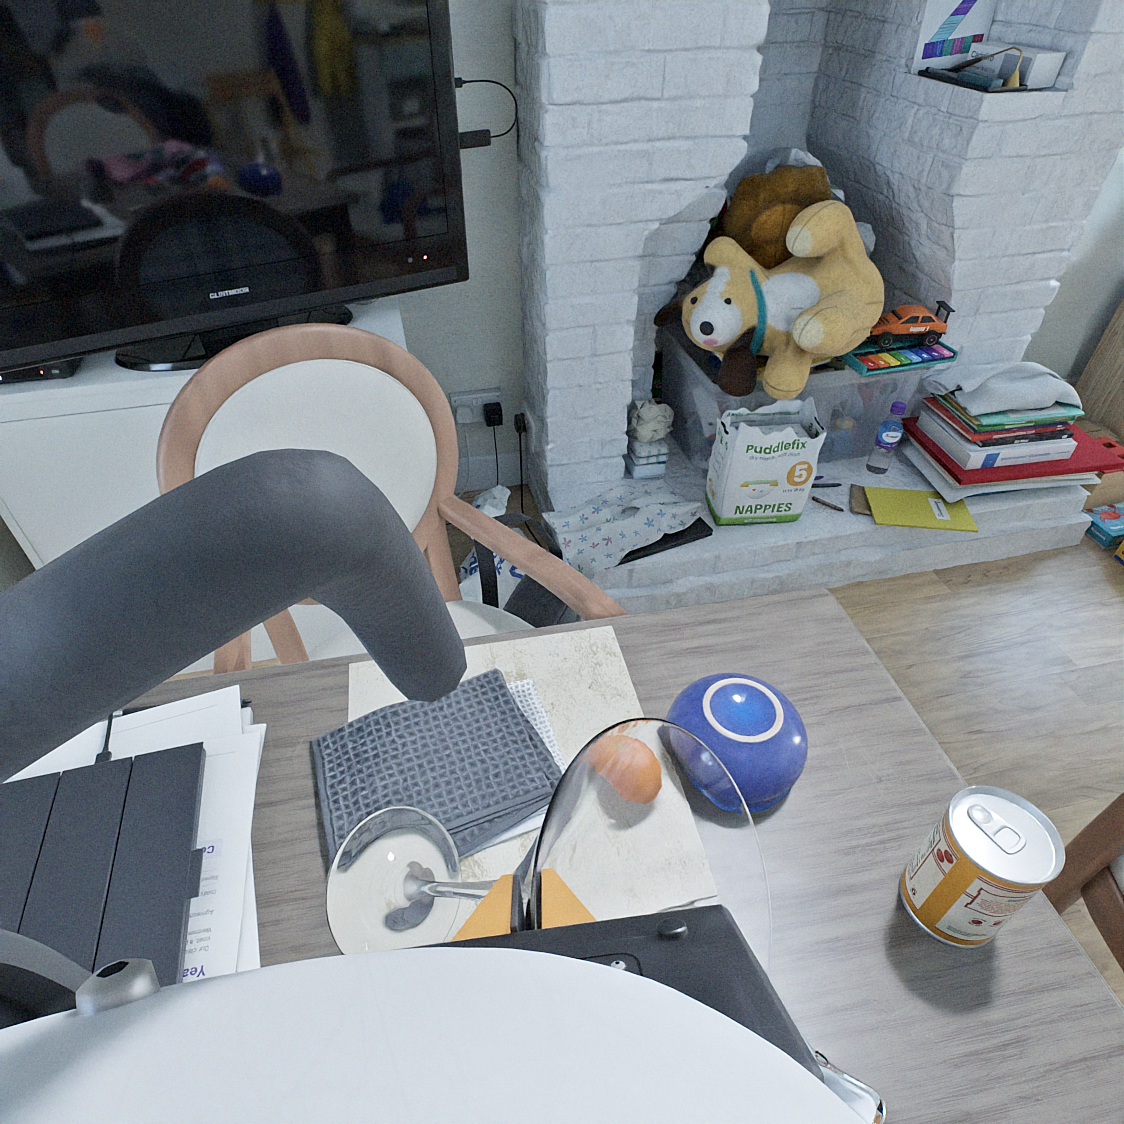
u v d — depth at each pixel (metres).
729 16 1.332
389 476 1.064
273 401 0.948
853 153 1.990
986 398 1.845
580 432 1.874
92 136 1.035
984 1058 0.493
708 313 1.665
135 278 1.164
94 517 1.400
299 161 1.173
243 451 0.949
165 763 0.628
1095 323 2.389
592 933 0.148
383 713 0.676
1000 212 1.723
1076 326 2.380
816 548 1.857
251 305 1.266
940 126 1.668
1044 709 1.620
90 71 0.993
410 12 1.123
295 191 1.196
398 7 1.112
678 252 1.820
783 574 1.841
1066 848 0.940
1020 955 0.541
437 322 1.898
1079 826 1.411
